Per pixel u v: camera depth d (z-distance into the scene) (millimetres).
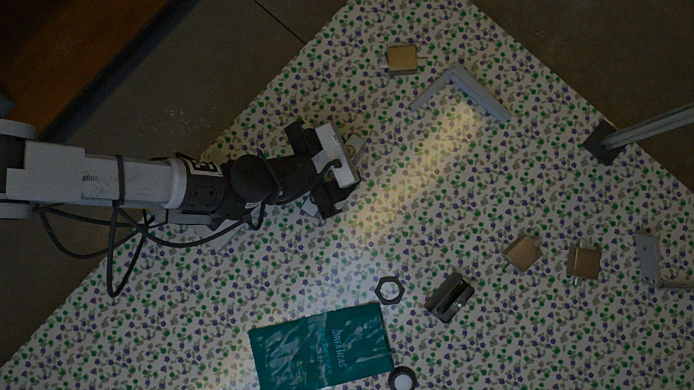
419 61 855
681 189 849
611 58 1626
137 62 1635
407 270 840
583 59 1626
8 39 1420
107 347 832
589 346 826
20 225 1590
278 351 814
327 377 822
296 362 815
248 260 843
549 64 1625
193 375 827
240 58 1634
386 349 792
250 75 1629
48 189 446
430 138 859
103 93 1627
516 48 873
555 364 824
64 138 1614
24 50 1416
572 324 830
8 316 1564
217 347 830
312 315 832
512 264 821
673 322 829
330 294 837
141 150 1609
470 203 849
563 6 1643
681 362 823
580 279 820
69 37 1419
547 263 839
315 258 843
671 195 848
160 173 521
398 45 874
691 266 837
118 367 828
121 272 843
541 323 830
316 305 836
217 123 1615
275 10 1648
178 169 525
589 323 830
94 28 1421
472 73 869
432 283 838
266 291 838
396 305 835
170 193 527
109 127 1617
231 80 1628
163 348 831
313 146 706
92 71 1409
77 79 1408
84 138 1614
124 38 1417
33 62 1413
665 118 658
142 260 844
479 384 822
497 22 1639
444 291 801
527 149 857
